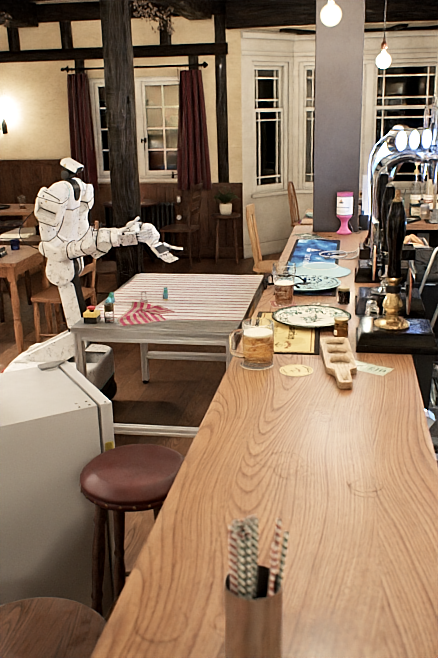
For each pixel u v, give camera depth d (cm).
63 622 150.2
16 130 889.1
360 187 901.4
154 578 113.2
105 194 893.9
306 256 352.5
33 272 830.2
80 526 243.7
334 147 407.0
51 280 406.2
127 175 546.5
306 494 136.8
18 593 238.5
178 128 843.8
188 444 399.8
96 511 211.8
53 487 235.2
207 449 155.7
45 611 153.5
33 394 245.7
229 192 839.7
